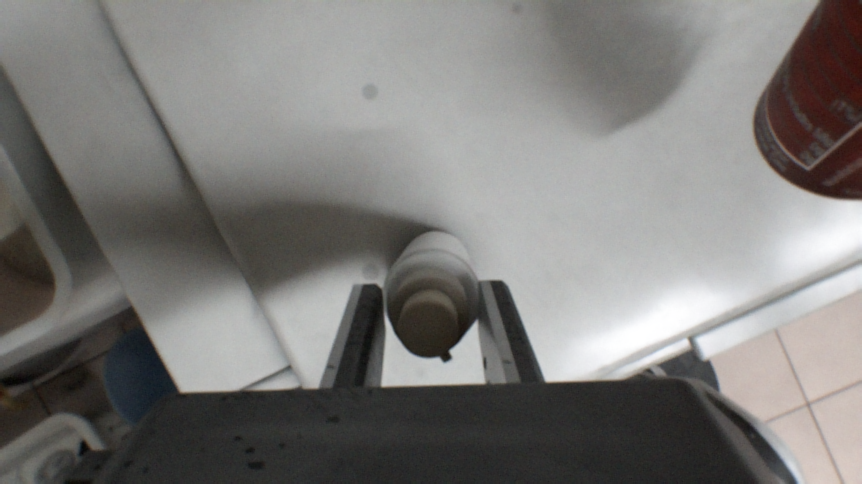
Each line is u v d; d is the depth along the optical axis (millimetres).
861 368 1165
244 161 226
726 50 214
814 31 106
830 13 98
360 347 107
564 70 217
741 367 1175
